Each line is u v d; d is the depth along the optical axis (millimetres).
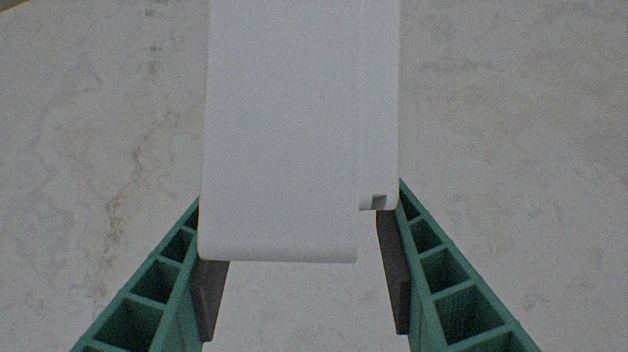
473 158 455
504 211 429
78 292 421
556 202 429
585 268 401
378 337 388
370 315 396
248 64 78
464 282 75
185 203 454
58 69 540
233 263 424
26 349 402
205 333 84
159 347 66
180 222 95
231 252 76
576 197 430
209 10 78
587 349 373
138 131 495
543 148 454
